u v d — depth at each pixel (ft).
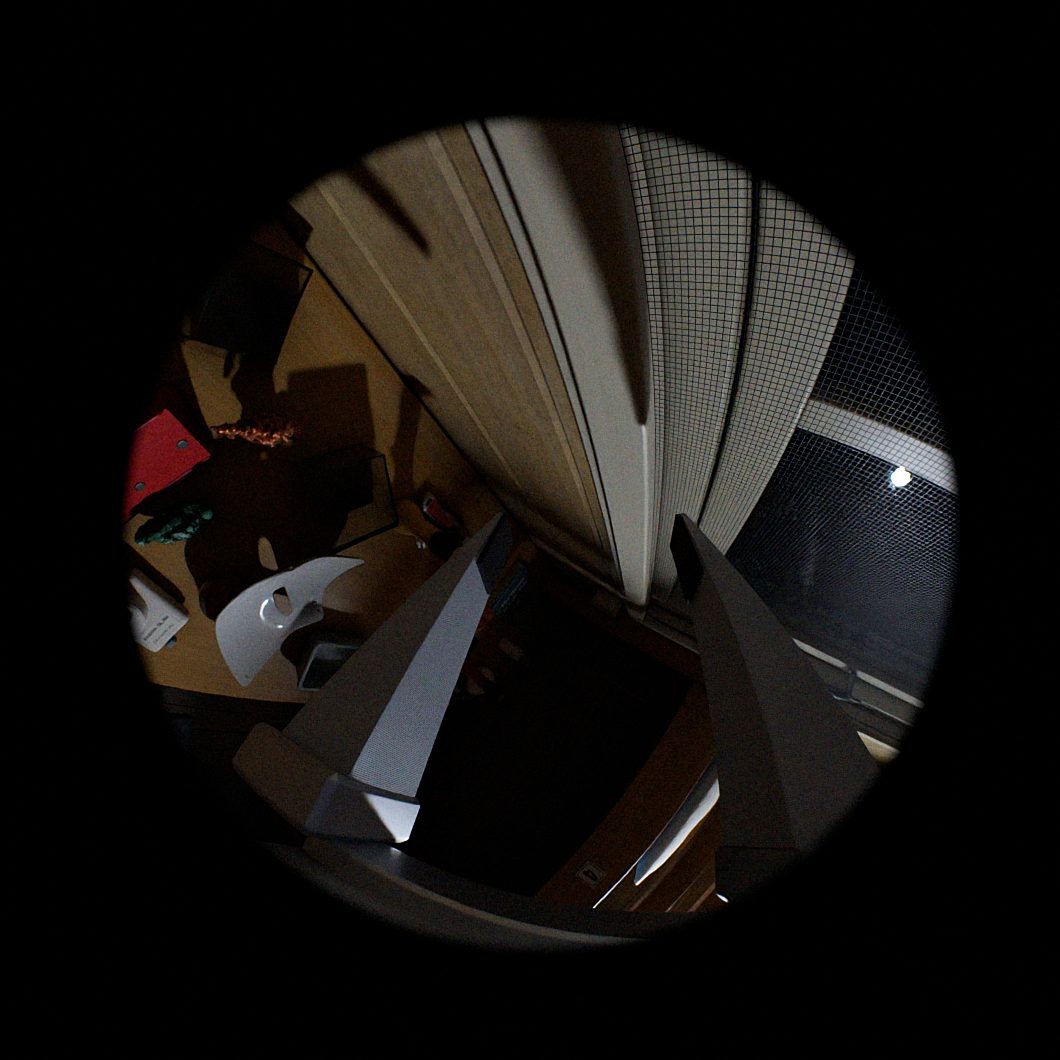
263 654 0.670
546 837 3.558
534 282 0.292
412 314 0.571
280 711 2.861
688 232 0.200
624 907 2.477
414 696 0.180
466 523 1.486
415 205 0.285
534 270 0.275
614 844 1.461
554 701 4.426
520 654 2.195
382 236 0.366
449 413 0.998
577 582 2.600
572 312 0.252
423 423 1.053
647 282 0.209
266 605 0.682
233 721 2.240
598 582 2.058
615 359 0.280
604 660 4.939
